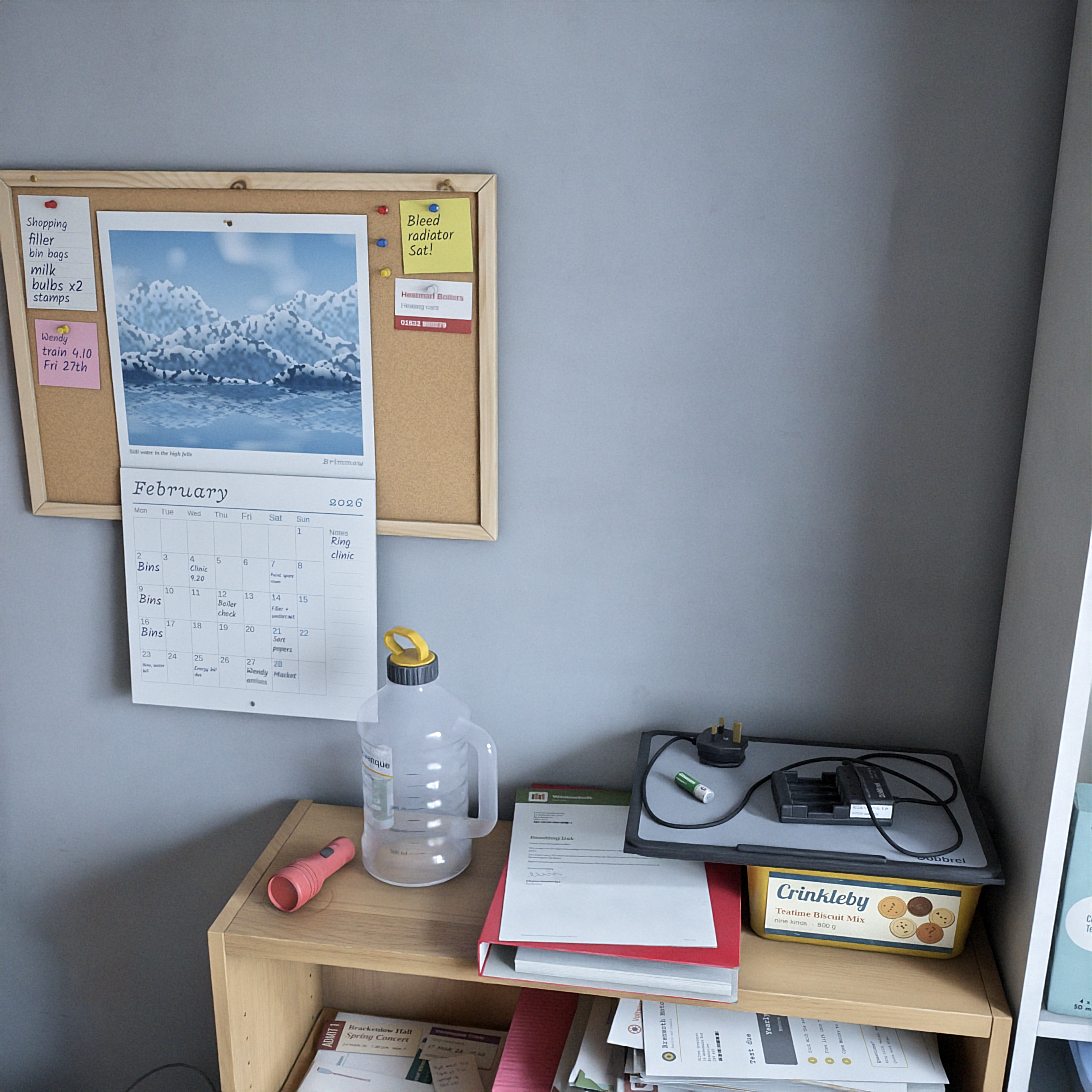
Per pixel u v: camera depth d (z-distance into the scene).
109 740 1.583
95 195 1.362
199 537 1.451
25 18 1.327
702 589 1.394
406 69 1.279
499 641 1.454
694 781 1.281
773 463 1.339
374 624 1.439
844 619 1.377
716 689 1.427
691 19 1.221
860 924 1.237
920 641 1.371
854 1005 1.178
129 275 1.379
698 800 1.272
